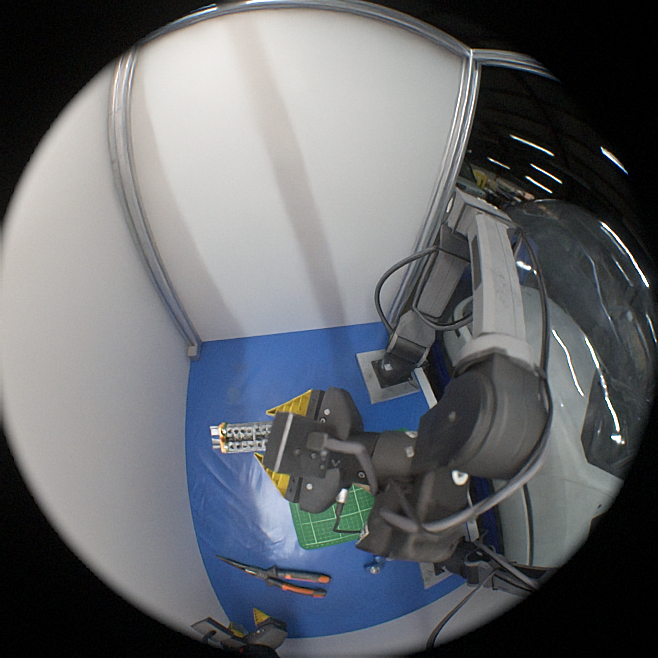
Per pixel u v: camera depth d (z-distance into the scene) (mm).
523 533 312
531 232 2520
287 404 246
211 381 466
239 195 283
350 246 413
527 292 1161
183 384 425
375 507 108
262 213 319
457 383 102
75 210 91
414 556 55
